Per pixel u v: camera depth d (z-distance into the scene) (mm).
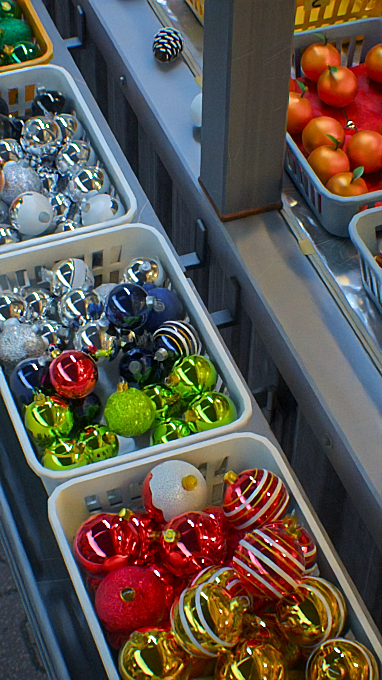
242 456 1105
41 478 1107
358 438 1133
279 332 1218
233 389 1137
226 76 1191
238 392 1128
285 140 1267
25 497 1144
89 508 1131
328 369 1184
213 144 1271
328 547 1026
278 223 1307
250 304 1276
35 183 1309
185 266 1369
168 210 1512
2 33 1459
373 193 1244
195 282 1455
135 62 1475
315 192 1279
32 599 1046
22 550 1066
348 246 1286
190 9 1542
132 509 1098
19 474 1160
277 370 1262
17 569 1083
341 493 1223
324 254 1278
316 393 1168
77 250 1251
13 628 2105
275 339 1233
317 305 1235
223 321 1319
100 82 1633
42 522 1127
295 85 1421
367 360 1192
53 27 1594
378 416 1149
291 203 1325
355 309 1231
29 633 2100
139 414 1114
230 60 1177
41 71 1420
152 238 1255
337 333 1212
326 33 1419
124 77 1491
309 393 1183
